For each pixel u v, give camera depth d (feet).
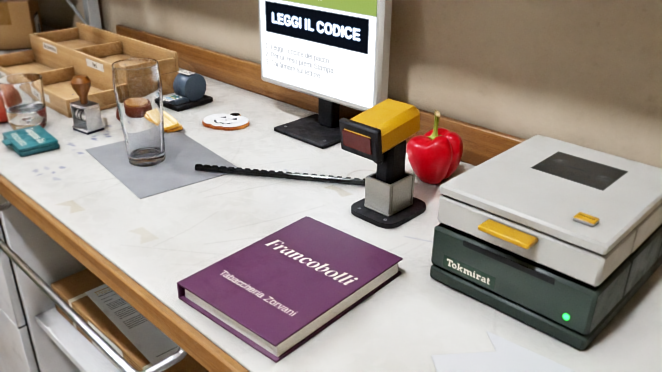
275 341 2.032
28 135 3.791
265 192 3.215
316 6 3.622
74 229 2.850
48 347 4.423
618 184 2.333
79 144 3.805
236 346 2.126
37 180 3.329
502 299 2.283
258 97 4.692
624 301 2.305
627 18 2.765
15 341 4.475
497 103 3.373
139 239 2.773
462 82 3.490
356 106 3.645
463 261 2.352
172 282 2.471
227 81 5.002
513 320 2.264
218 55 4.980
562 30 2.993
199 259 2.627
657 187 2.311
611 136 2.982
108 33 5.337
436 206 3.084
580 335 2.094
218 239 2.778
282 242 2.606
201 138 3.909
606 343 2.149
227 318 2.202
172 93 4.773
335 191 3.231
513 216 2.137
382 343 2.145
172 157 3.616
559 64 3.056
